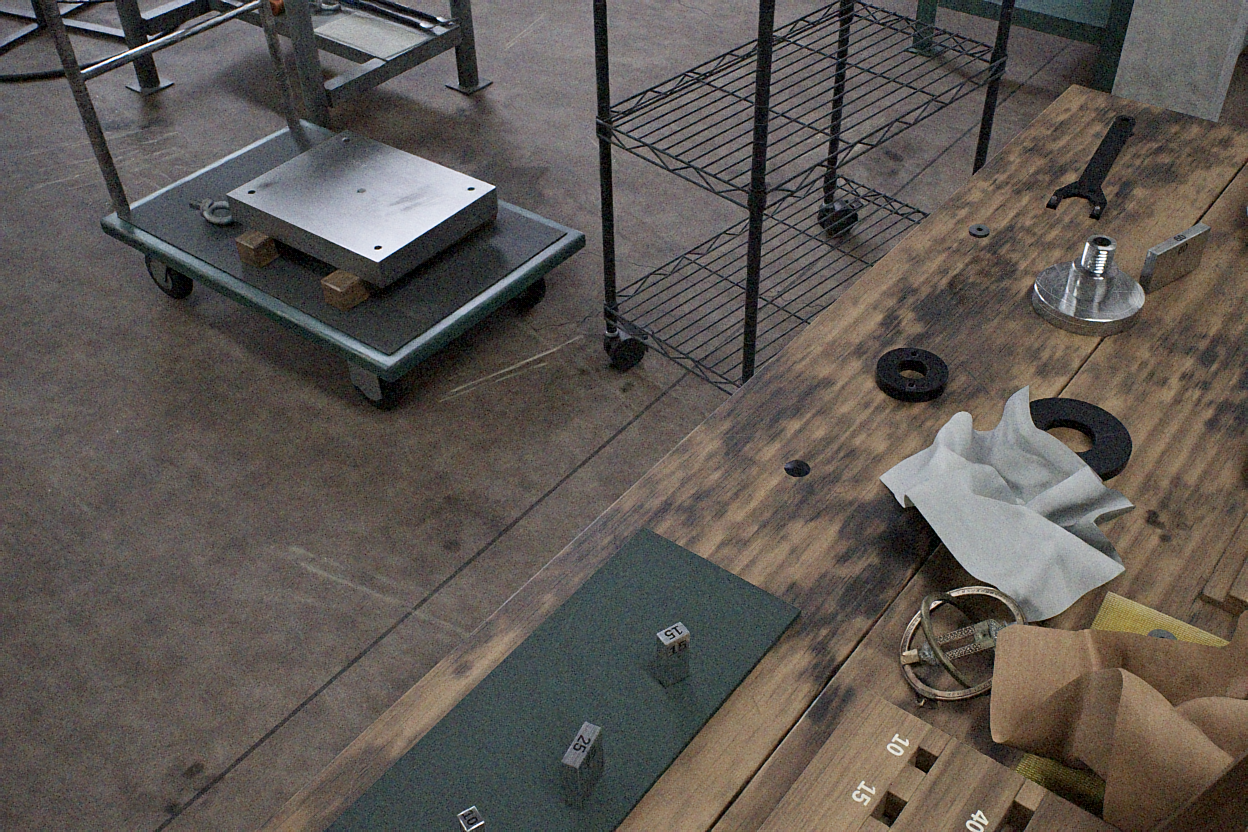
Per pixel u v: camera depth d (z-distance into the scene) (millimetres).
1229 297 929
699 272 2427
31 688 1711
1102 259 888
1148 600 713
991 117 2101
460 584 1834
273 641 1762
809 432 826
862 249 2475
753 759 639
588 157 2774
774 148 2786
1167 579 724
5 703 1693
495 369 2213
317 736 1641
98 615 1806
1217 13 2480
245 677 1716
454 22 2932
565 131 2866
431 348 2010
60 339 2307
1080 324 894
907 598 717
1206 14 2493
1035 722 611
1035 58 3092
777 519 767
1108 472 781
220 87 3068
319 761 1612
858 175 2690
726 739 648
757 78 1630
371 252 2019
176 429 2109
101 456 2062
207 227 2265
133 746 1636
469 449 2056
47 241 2558
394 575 1850
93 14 3410
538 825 609
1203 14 2497
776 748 650
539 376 2196
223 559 1882
